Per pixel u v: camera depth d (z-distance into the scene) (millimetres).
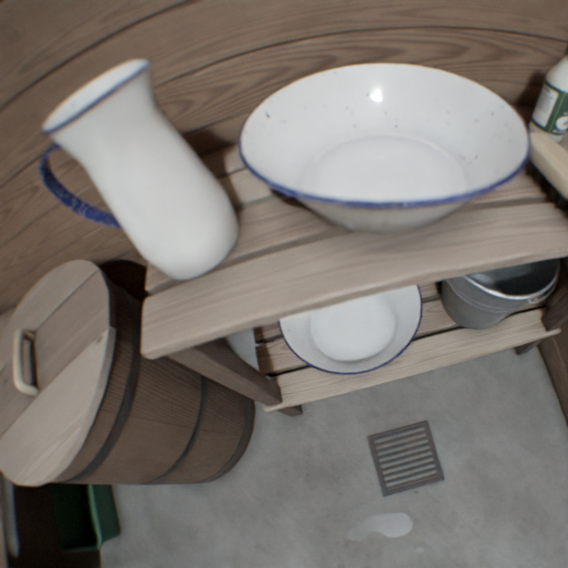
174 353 338
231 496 821
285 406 702
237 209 365
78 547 645
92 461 364
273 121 305
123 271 581
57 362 349
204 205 261
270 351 742
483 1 247
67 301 385
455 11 264
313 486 825
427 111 348
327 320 758
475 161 330
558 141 381
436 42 313
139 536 776
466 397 884
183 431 562
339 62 327
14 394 337
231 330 311
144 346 299
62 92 209
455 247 318
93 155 155
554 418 847
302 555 762
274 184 230
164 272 308
